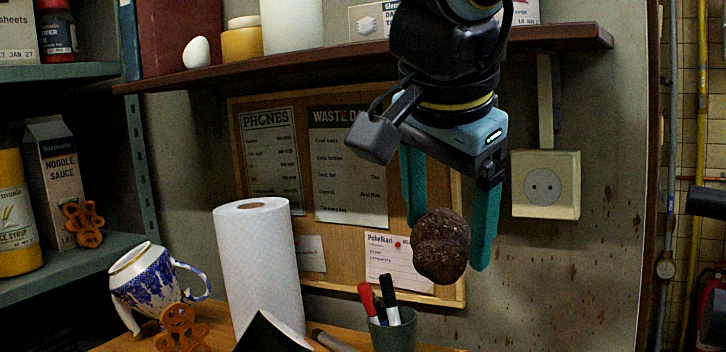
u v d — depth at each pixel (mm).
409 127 381
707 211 485
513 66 655
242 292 765
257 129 858
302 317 835
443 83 329
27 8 747
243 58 679
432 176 736
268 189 879
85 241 958
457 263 427
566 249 688
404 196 458
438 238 442
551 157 629
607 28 589
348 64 696
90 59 1062
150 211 1013
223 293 1033
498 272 742
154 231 1025
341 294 885
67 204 956
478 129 340
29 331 1158
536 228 700
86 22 1039
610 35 548
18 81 741
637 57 583
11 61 734
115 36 1000
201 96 919
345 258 844
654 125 700
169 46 738
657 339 2104
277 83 830
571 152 627
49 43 807
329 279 872
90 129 1126
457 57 299
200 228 1014
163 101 973
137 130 968
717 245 1956
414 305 823
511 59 653
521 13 551
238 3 825
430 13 303
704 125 1818
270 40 623
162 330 826
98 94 1077
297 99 805
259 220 742
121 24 741
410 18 314
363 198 795
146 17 710
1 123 1069
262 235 749
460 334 799
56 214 946
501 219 719
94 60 1055
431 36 302
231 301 785
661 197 1843
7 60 728
